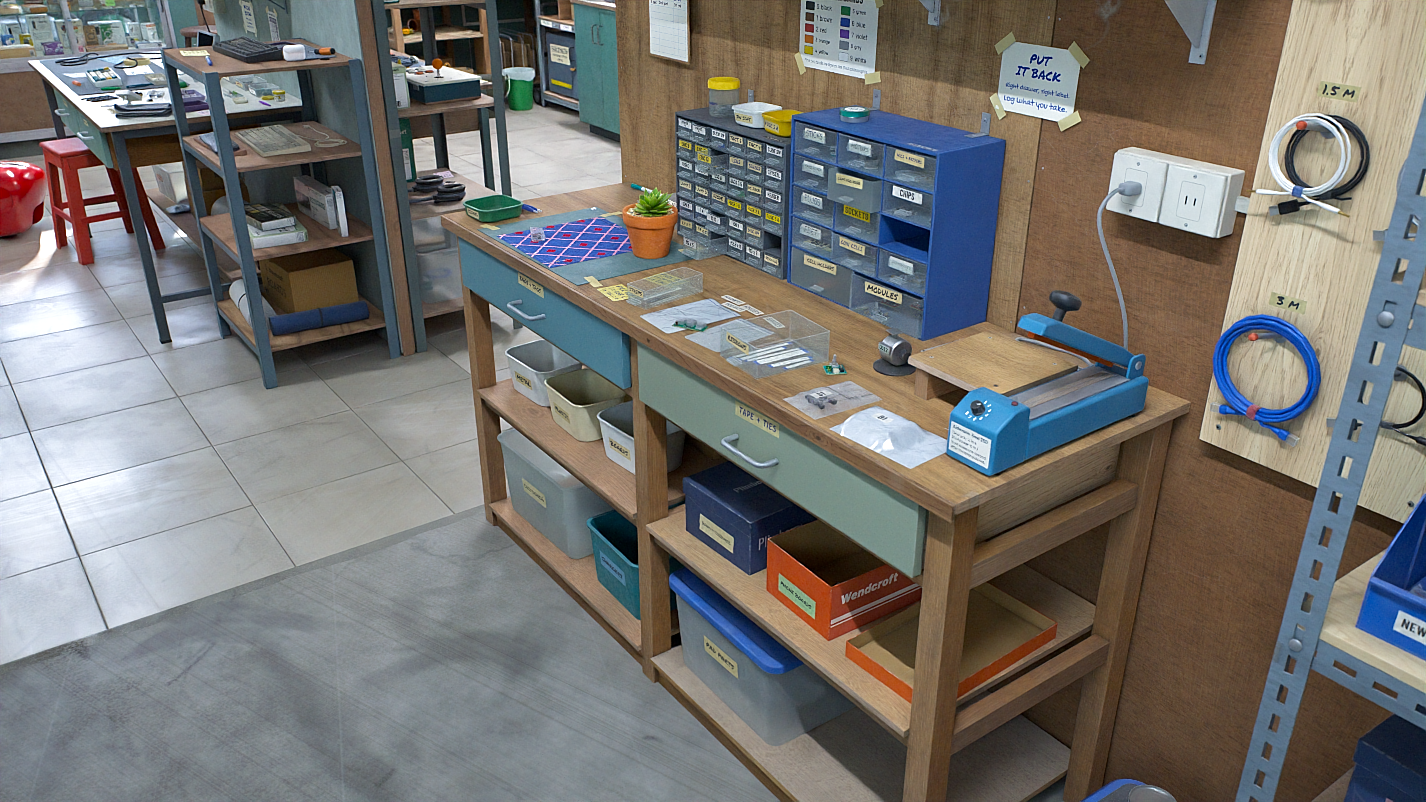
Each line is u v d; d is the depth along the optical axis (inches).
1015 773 77.89
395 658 93.29
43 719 86.92
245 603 100.21
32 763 82.75
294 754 83.40
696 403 72.56
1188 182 60.03
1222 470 64.85
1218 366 61.41
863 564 78.78
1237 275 59.89
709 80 86.70
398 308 146.78
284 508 114.77
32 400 137.55
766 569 78.36
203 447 126.63
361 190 145.47
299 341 141.13
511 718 86.78
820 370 69.10
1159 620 71.28
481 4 143.14
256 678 91.09
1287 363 58.90
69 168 178.33
